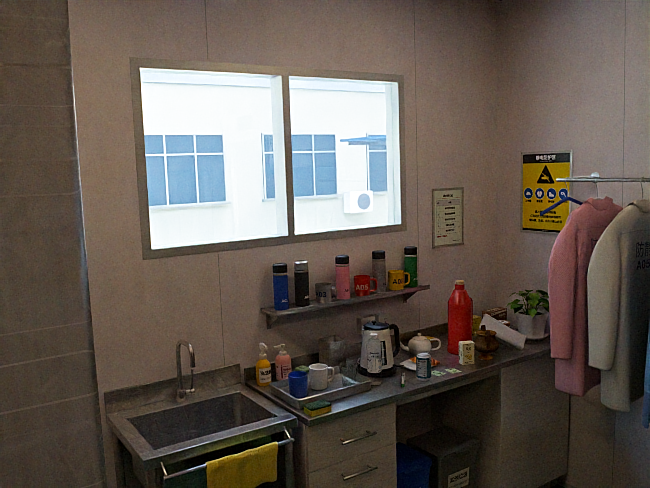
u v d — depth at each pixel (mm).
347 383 2671
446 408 3288
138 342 2495
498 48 3462
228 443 2194
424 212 3283
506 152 3491
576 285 2635
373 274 3037
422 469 2848
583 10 2997
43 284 135
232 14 2591
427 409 3381
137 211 2447
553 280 2629
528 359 3002
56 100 133
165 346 2560
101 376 2424
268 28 2689
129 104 2392
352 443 2476
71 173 136
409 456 2900
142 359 2510
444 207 3354
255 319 2781
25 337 134
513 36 3367
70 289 138
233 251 2692
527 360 3000
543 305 3184
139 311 2486
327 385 2627
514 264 3522
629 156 2879
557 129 3195
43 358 136
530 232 3397
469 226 3479
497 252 3619
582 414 3231
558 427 3239
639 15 2765
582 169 3096
